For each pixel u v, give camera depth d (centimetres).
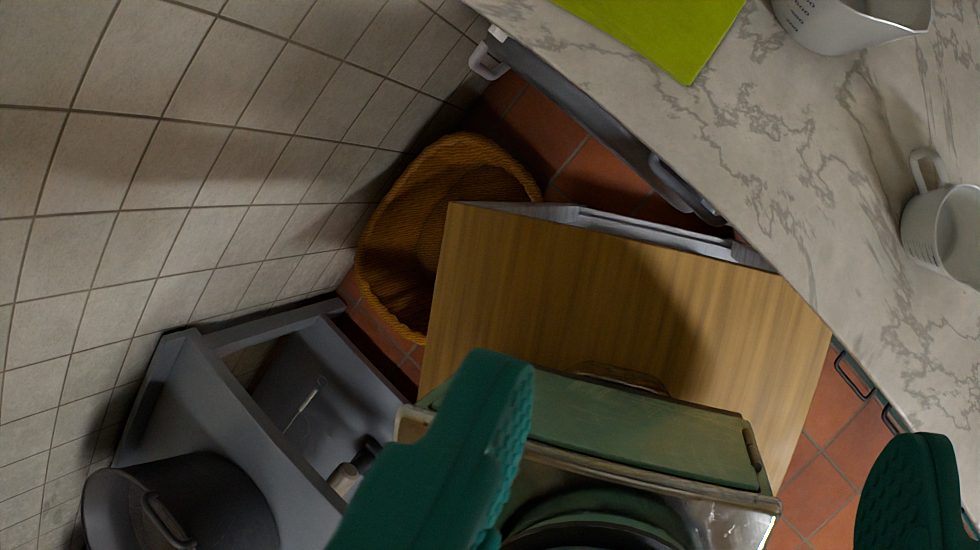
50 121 46.6
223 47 62.8
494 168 141.1
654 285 52.4
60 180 53.3
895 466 7.5
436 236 147.9
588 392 43.9
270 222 104.9
